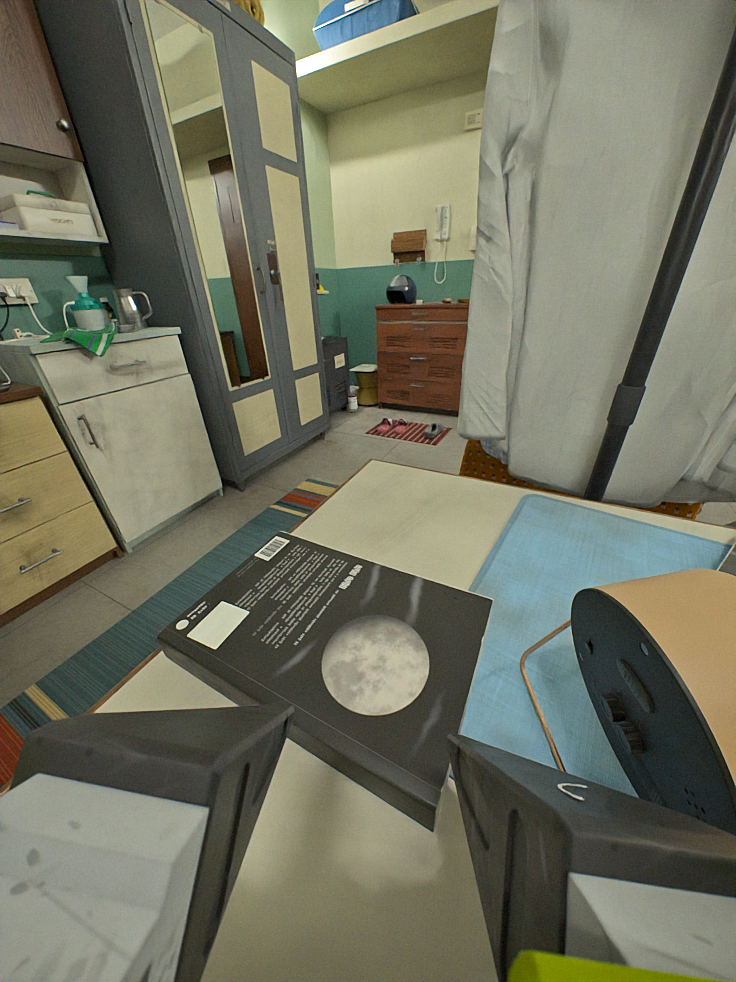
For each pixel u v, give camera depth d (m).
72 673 1.001
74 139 1.203
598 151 0.398
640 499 0.543
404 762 0.158
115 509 1.373
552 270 0.470
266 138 1.535
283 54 1.521
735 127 0.300
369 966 0.127
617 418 0.441
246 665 0.206
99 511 1.338
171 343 1.438
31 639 1.112
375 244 2.822
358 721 0.175
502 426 0.598
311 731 0.172
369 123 2.458
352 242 2.897
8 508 1.051
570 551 0.320
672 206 0.410
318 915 0.139
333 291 3.091
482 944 0.131
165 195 1.218
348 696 0.187
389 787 0.154
